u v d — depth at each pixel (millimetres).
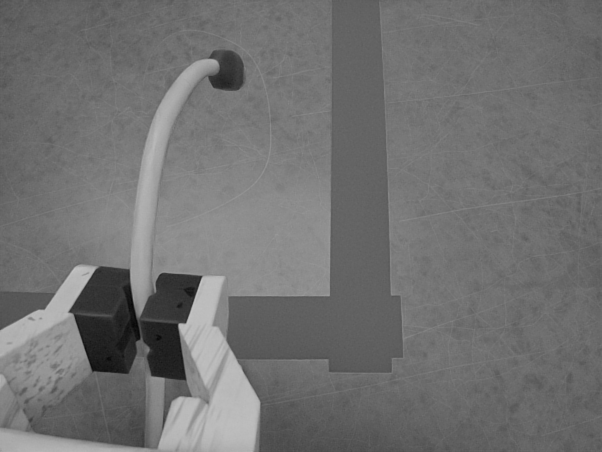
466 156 264
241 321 234
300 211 252
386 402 224
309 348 230
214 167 258
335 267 243
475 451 217
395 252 246
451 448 217
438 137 267
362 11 293
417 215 253
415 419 221
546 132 270
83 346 84
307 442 217
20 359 71
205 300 87
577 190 259
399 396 224
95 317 81
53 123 265
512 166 263
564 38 293
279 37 285
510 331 235
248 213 251
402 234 249
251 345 230
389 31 289
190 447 58
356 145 264
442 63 283
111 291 86
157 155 86
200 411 64
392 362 229
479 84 279
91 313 80
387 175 259
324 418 221
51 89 272
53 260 241
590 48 291
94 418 217
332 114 269
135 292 87
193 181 256
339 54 282
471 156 264
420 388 226
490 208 255
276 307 236
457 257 246
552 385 227
